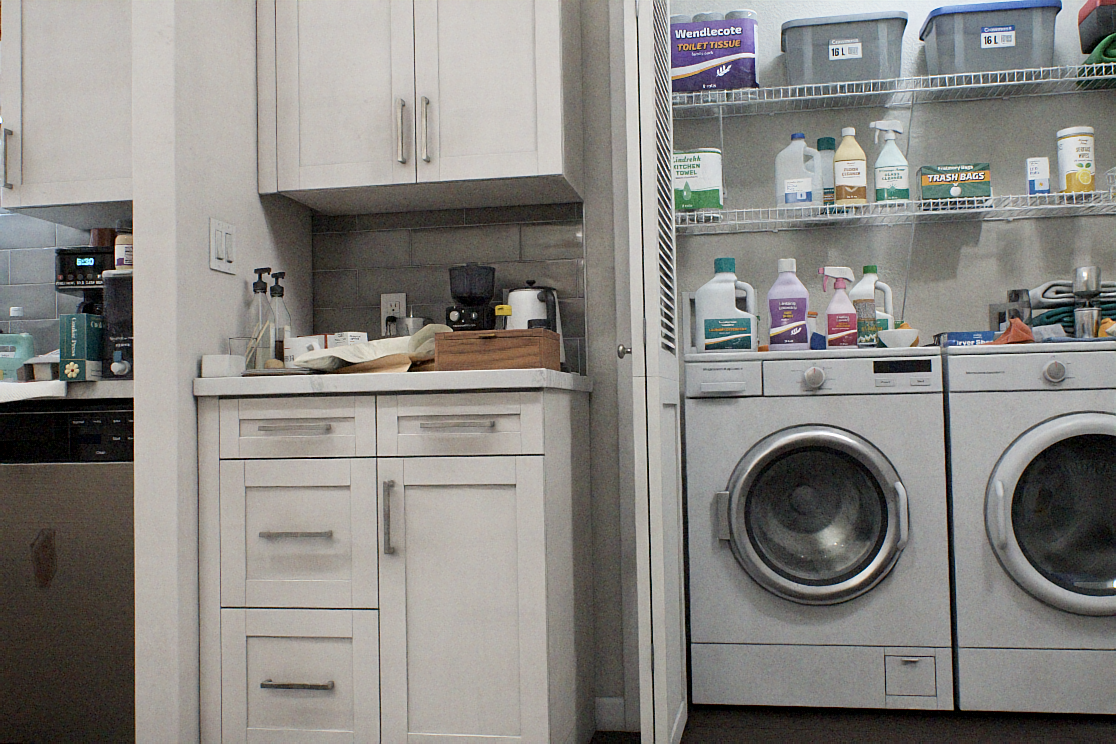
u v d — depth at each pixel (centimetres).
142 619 223.6
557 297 283.0
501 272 285.9
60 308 308.4
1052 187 355.8
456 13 256.7
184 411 226.9
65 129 273.9
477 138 254.6
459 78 255.9
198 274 234.3
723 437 293.8
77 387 234.9
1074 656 276.3
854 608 286.2
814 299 368.1
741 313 301.9
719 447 293.9
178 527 223.3
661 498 236.7
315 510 226.8
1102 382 277.0
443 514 221.9
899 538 280.7
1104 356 277.1
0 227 312.7
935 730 270.7
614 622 278.1
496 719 218.4
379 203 279.3
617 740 268.0
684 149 377.7
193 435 230.3
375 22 260.2
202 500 231.0
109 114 271.8
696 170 347.1
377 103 259.4
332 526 226.0
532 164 251.5
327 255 294.7
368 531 224.0
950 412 283.7
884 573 282.0
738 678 290.9
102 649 233.9
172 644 222.2
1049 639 277.4
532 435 218.6
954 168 328.4
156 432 224.5
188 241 230.5
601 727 276.5
